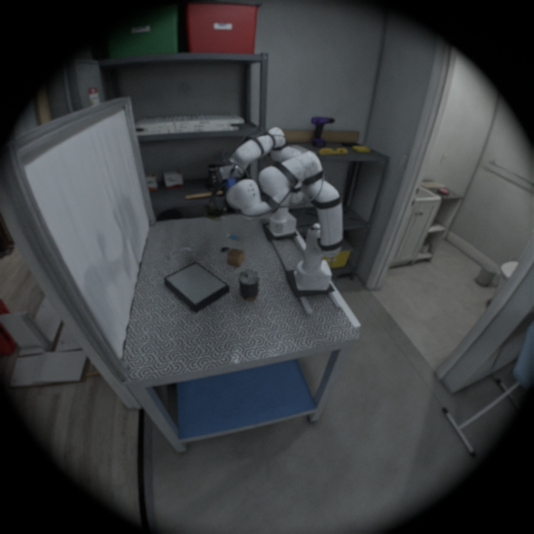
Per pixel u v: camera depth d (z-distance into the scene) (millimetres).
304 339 929
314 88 1813
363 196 2337
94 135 790
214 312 1016
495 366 1619
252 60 1260
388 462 1300
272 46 1572
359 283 2533
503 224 2525
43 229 442
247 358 859
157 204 1587
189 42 1145
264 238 1478
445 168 2608
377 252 2239
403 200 1868
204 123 1399
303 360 1832
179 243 1403
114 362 697
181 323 965
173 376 807
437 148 2422
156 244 1388
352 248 2387
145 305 1029
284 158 1161
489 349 1330
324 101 1891
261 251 1370
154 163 1843
